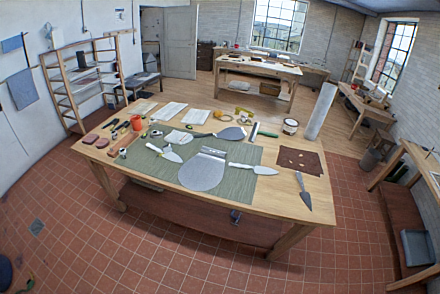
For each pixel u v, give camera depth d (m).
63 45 1.403
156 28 5.146
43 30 1.216
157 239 1.312
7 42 0.793
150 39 5.462
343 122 3.335
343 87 3.259
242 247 1.323
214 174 0.855
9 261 0.664
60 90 1.816
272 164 0.944
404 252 0.932
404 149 1.343
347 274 1.058
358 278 1.005
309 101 4.037
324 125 3.119
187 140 1.042
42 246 0.967
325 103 0.965
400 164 1.862
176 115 1.288
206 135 1.078
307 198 0.765
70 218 1.288
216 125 1.214
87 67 2.002
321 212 0.705
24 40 1.082
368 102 2.482
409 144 1.291
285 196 0.776
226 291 1.017
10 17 0.729
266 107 3.473
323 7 3.487
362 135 2.647
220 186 0.801
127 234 1.301
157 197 1.419
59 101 1.934
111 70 2.808
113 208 1.482
